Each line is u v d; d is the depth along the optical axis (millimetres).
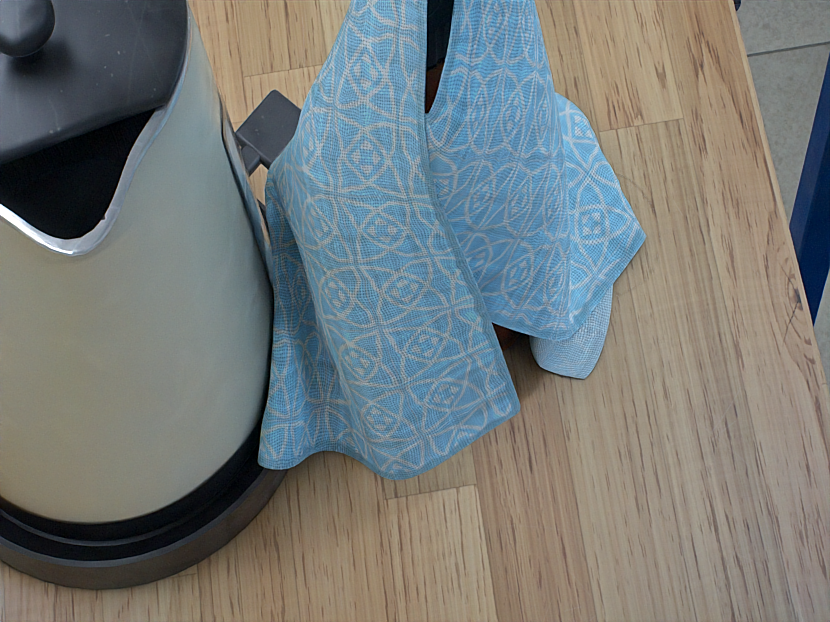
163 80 661
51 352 706
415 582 815
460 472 837
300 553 822
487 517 827
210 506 814
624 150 907
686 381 854
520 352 862
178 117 674
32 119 653
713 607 807
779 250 882
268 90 926
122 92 658
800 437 841
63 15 667
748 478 833
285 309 797
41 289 678
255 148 862
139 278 693
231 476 815
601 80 924
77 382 719
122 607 813
